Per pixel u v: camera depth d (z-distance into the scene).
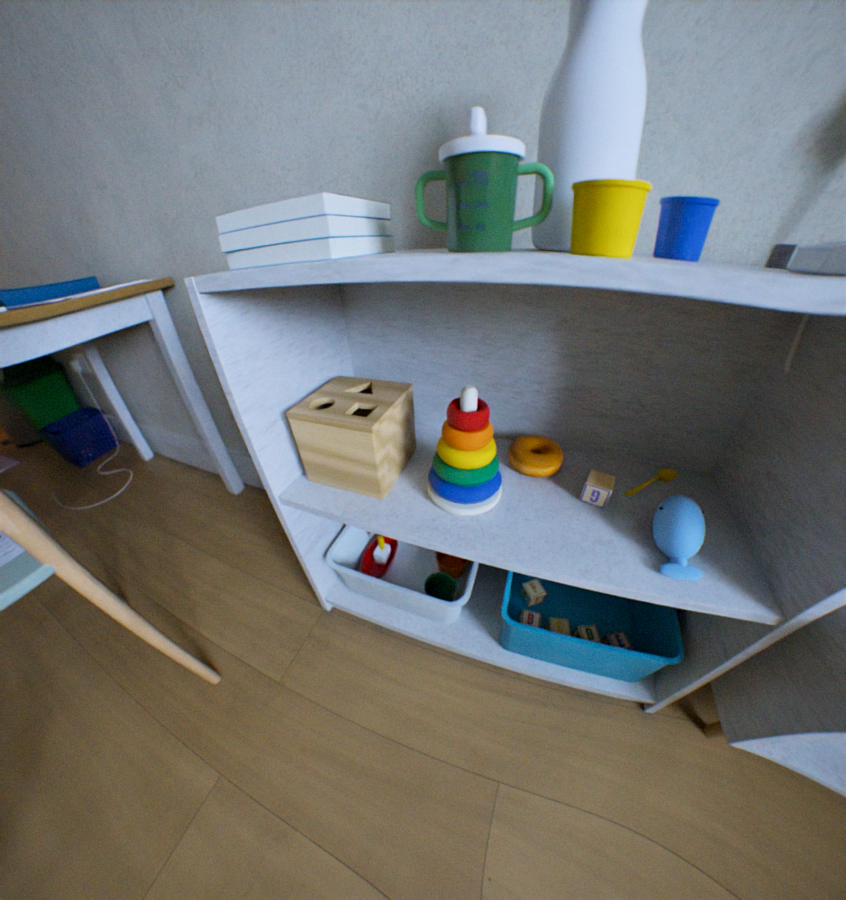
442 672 0.607
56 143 0.623
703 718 0.474
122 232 0.709
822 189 0.287
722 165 0.306
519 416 0.579
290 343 0.475
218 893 0.345
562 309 0.453
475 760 0.472
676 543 0.342
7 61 0.556
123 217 0.679
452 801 0.422
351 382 0.540
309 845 0.377
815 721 0.281
